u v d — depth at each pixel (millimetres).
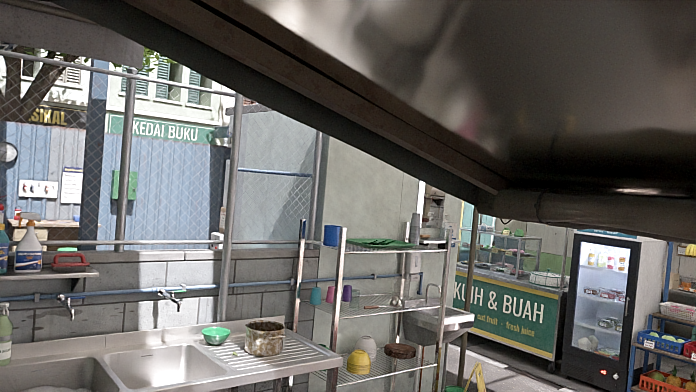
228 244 2981
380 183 3782
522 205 713
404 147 685
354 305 3378
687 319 4695
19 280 2444
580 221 656
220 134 9288
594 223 643
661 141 493
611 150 553
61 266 2444
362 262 3735
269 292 3285
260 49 524
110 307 2703
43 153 7995
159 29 512
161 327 2876
